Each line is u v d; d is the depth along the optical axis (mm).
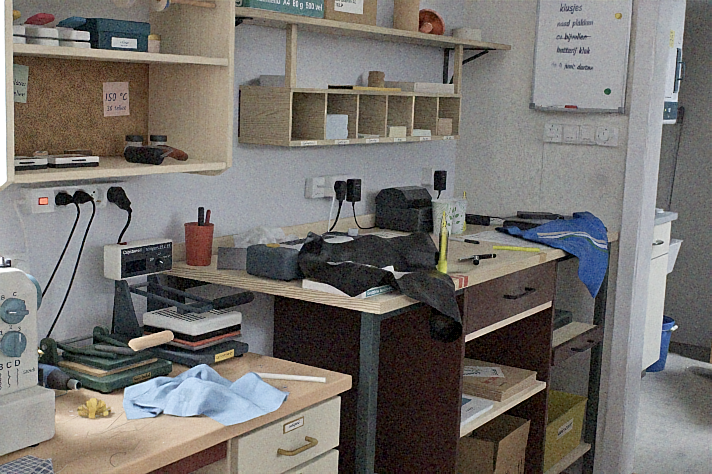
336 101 2792
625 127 3287
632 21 3238
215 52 2176
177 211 2448
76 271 2199
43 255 2118
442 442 2519
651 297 4539
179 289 2406
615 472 3419
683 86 5351
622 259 3327
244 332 2726
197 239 2367
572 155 3401
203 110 2213
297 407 1922
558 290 3481
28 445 1581
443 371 2495
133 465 1561
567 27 3351
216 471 1838
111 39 1981
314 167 2913
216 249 2552
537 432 3017
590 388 3387
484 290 2530
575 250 2930
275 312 2784
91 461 1555
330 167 2983
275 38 2692
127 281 2333
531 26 3436
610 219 3348
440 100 3305
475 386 2814
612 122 3310
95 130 2180
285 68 2498
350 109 2768
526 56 3458
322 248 2315
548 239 2936
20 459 1549
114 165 1993
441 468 2528
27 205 2037
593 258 3049
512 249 2814
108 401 1847
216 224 2576
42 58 2040
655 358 4714
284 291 2204
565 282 3463
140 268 2209
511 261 2634
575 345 3126
